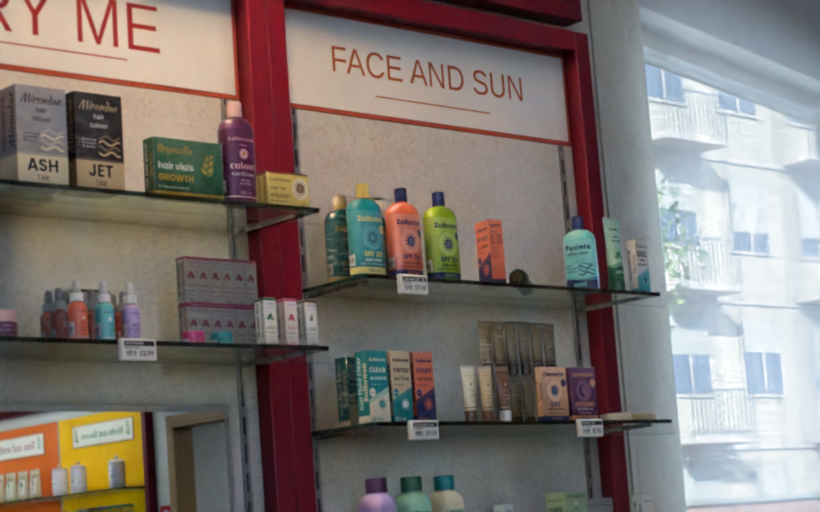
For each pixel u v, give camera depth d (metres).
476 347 3.741
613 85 4.222
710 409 4.243
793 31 4.996
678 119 4.332
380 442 3.527
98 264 3.163
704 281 4.315
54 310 2.977
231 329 3.216
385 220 3.408
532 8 3.986
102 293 2.943
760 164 4.679
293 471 3.325
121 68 3.261
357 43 3.656
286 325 3.172
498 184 3.862
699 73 4.465
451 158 3.782
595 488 3.910
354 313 3.536
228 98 3.415
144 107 3.282
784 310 4.665
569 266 3.782
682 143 4.330
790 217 4.784
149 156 3.052
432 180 3.735
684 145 4.337
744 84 4.673
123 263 3.198
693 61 4.448
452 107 3.806
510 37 3.907
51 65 3.162
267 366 3.330
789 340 4.663
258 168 3.386
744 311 4.470
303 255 3.474
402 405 3.322
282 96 3.454
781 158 4.794
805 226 4.857
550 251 3.936
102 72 3.232
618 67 4.255
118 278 3.186
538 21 4.068
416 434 3.286
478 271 3.780
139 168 3.254
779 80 4.863
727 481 4.260
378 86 3.675
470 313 3.745
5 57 3.102
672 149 4.283
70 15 3.205
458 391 3.687
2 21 3.109
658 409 4.164
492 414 3.471
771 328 4.584
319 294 3.426
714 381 4.281
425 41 3.785
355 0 3.620
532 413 3.711
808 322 4.778
